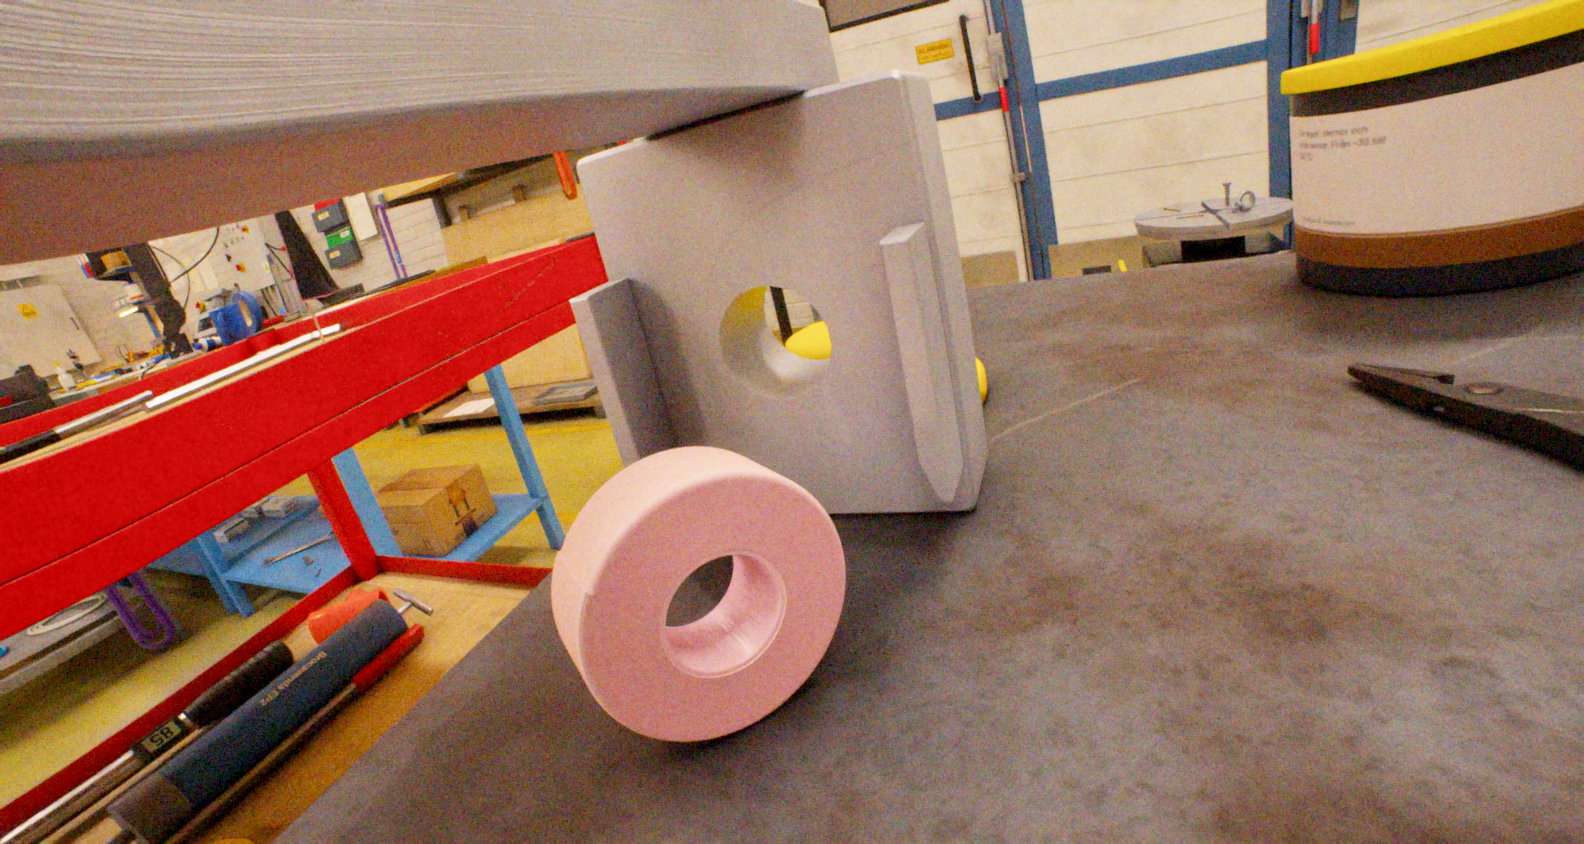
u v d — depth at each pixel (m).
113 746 0.640
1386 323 0.292
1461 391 0.207
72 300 6.037
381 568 0.930
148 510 0.255
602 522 0.154
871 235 0.213
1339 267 0.335
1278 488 0.204
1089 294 0.446
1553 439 0.181
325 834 0.166
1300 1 2.127
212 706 0.654
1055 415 0.295
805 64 0.204
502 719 0.198
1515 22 0.254
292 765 0.575
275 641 0.738
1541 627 0.134
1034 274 2.923
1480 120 0.271
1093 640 0.170
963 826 0.132
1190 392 0.281
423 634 0.732
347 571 0.907
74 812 0.553
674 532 0.152
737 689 0.169
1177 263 1.398
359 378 0.352
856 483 0.253
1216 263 0.446
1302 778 0.119
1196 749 0.132
